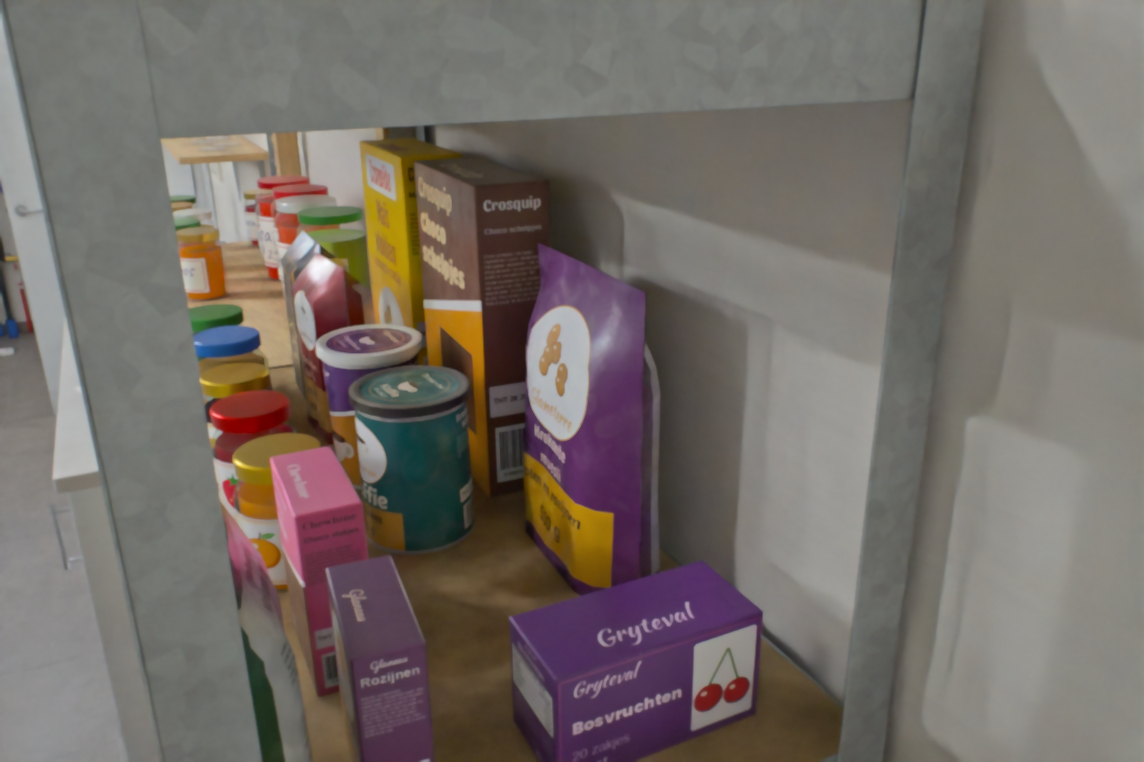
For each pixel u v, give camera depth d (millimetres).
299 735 441
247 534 702
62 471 2013
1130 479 406
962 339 475
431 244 910
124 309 296
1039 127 417
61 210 279
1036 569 458
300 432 1012
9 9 259
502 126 974
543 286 749
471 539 791
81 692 2705
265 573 476
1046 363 434
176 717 348
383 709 468
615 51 345
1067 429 429
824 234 555
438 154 971
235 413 781
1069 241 413
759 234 612
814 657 635
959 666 515
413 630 474
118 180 284
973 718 512
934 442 504
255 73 293
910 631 546
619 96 352
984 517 482
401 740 479
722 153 634
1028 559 461
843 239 541
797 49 381
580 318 681
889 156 499
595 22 338
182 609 336
